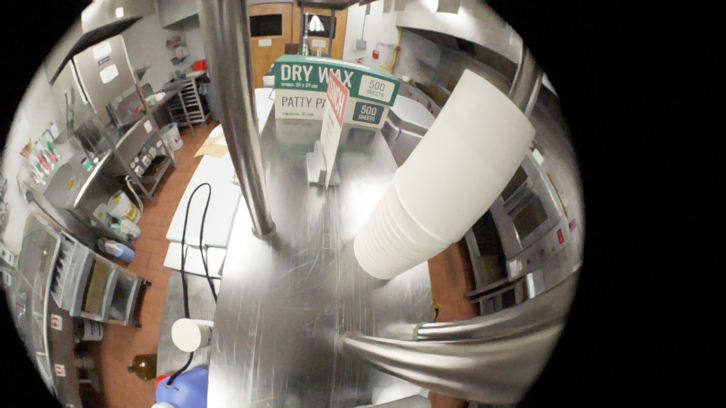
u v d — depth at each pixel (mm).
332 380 140
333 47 2138
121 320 889
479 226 1343
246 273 205
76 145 858
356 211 252
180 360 369
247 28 52
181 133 2591
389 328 168
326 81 297
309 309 184
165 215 1706
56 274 487
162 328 415
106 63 487
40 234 465
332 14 624
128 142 1155
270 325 175
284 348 161
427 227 105
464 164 65
